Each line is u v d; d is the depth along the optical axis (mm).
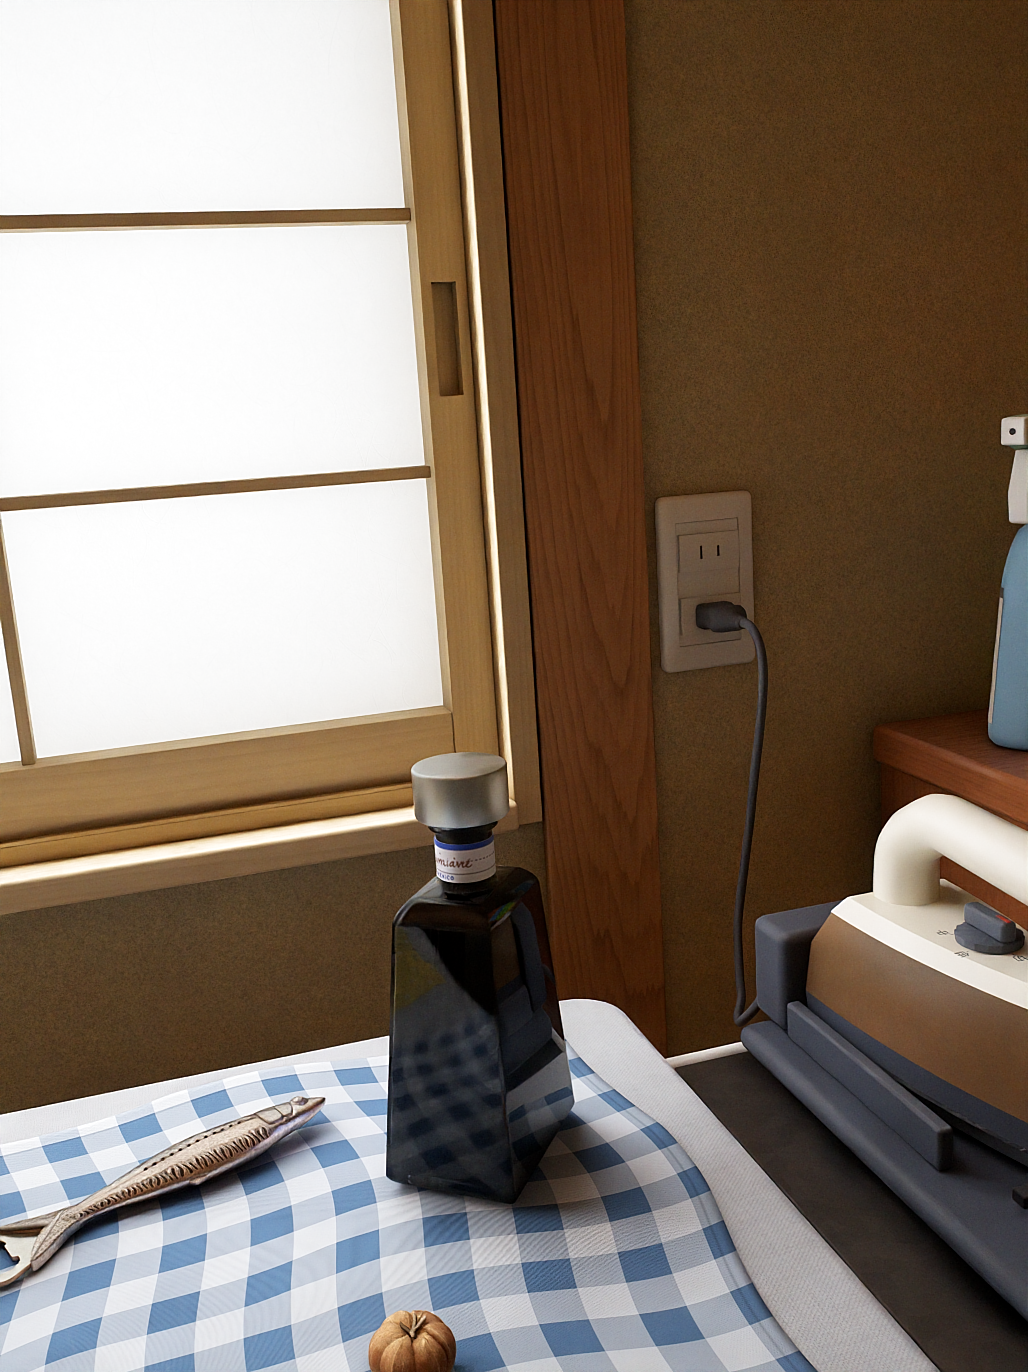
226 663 816
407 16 751
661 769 877
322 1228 512
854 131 832
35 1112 617
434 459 805
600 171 778
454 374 809
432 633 853
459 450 808
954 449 899
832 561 887
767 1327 441
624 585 833
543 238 775
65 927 775
